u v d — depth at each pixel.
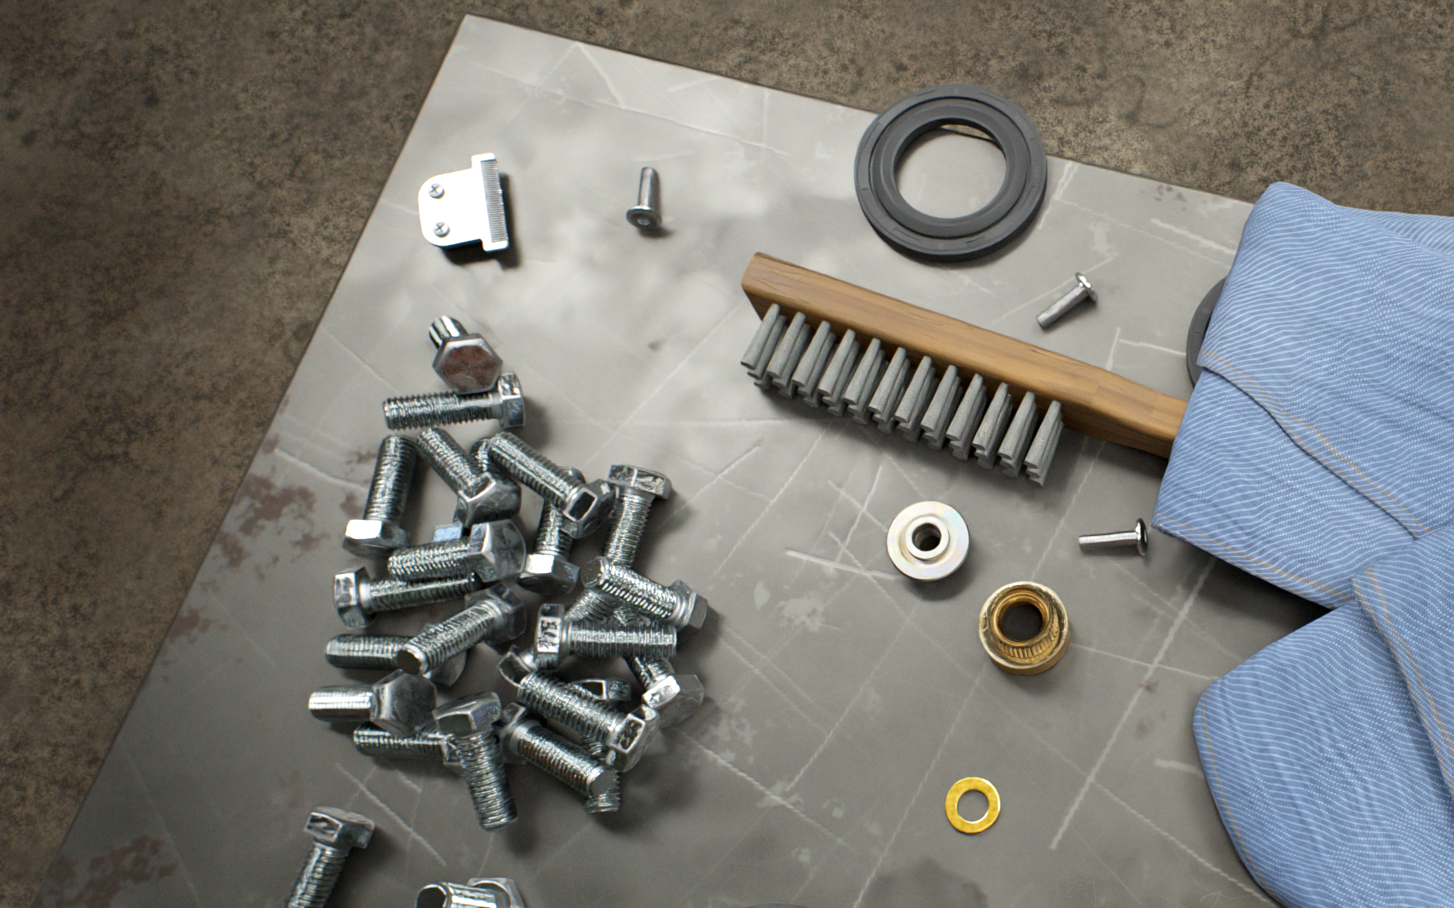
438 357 0.521
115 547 1.495
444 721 0.479
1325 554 0.500
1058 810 0.503
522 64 0.593
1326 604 0.503
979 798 0.505
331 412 0.551
